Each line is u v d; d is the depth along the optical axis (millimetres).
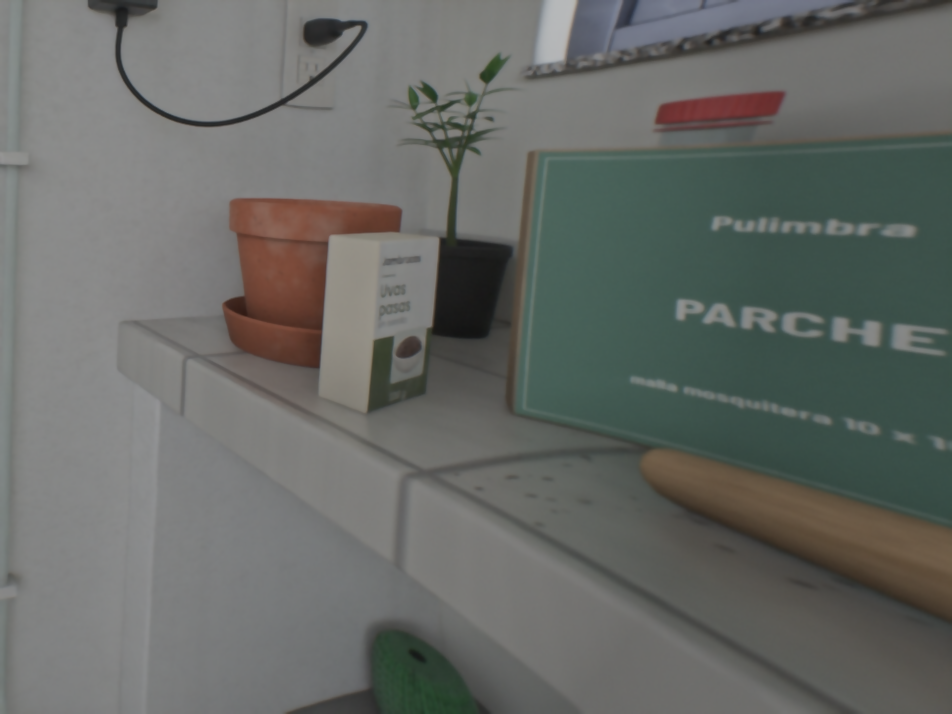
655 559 268
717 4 587
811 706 224
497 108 662
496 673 695
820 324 343
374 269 377
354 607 686
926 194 334
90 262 588
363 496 329
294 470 377
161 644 596
